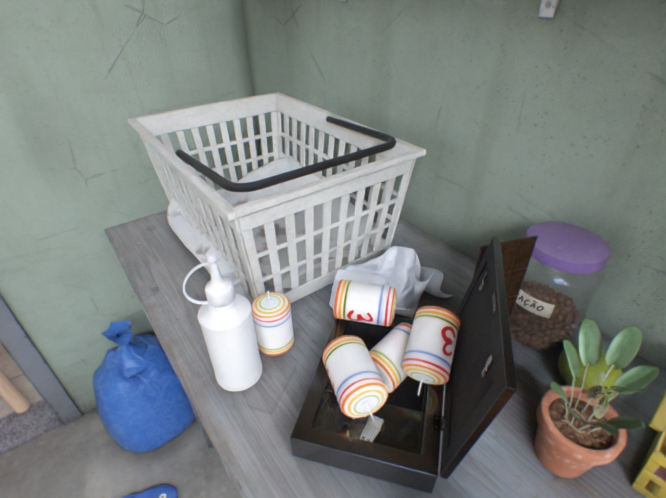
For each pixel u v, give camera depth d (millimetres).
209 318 413
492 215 634
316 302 598
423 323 421
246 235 464
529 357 512
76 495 1102
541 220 569
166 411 1145
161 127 727
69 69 863
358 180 531
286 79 978
